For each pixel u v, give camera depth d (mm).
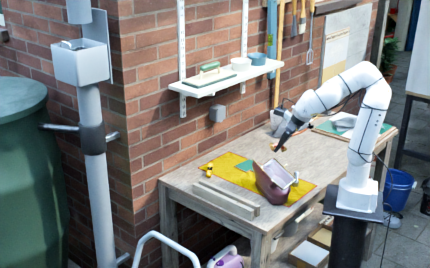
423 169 3938
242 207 1768
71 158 2220
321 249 2515
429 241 3056
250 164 2158
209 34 2053
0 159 1754
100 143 1776
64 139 2207
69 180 2302
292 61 2643
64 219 2107
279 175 1963
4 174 1774
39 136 1877
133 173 1935
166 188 2050
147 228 2097
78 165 2196
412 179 3351
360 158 1608
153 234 1731
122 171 1960
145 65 1822
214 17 2047
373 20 3323
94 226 1933
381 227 3194
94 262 2400
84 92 1685
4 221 1827
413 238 3084
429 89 3469
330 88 1623
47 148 1929
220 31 2103
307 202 1905
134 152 1906
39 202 1911
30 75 2234
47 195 1945
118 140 1908
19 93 1880
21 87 1946
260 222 1759
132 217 2020
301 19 2512
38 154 1875
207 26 2029
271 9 2276
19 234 1882
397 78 6191
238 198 1824
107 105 1882
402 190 3261
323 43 2840
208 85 1910
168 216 2115
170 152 2073
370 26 3313
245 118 2445
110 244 1977
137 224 2040
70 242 2516
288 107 2752
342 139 2404
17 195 1825
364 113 1546
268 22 2305
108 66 1673
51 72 2096
